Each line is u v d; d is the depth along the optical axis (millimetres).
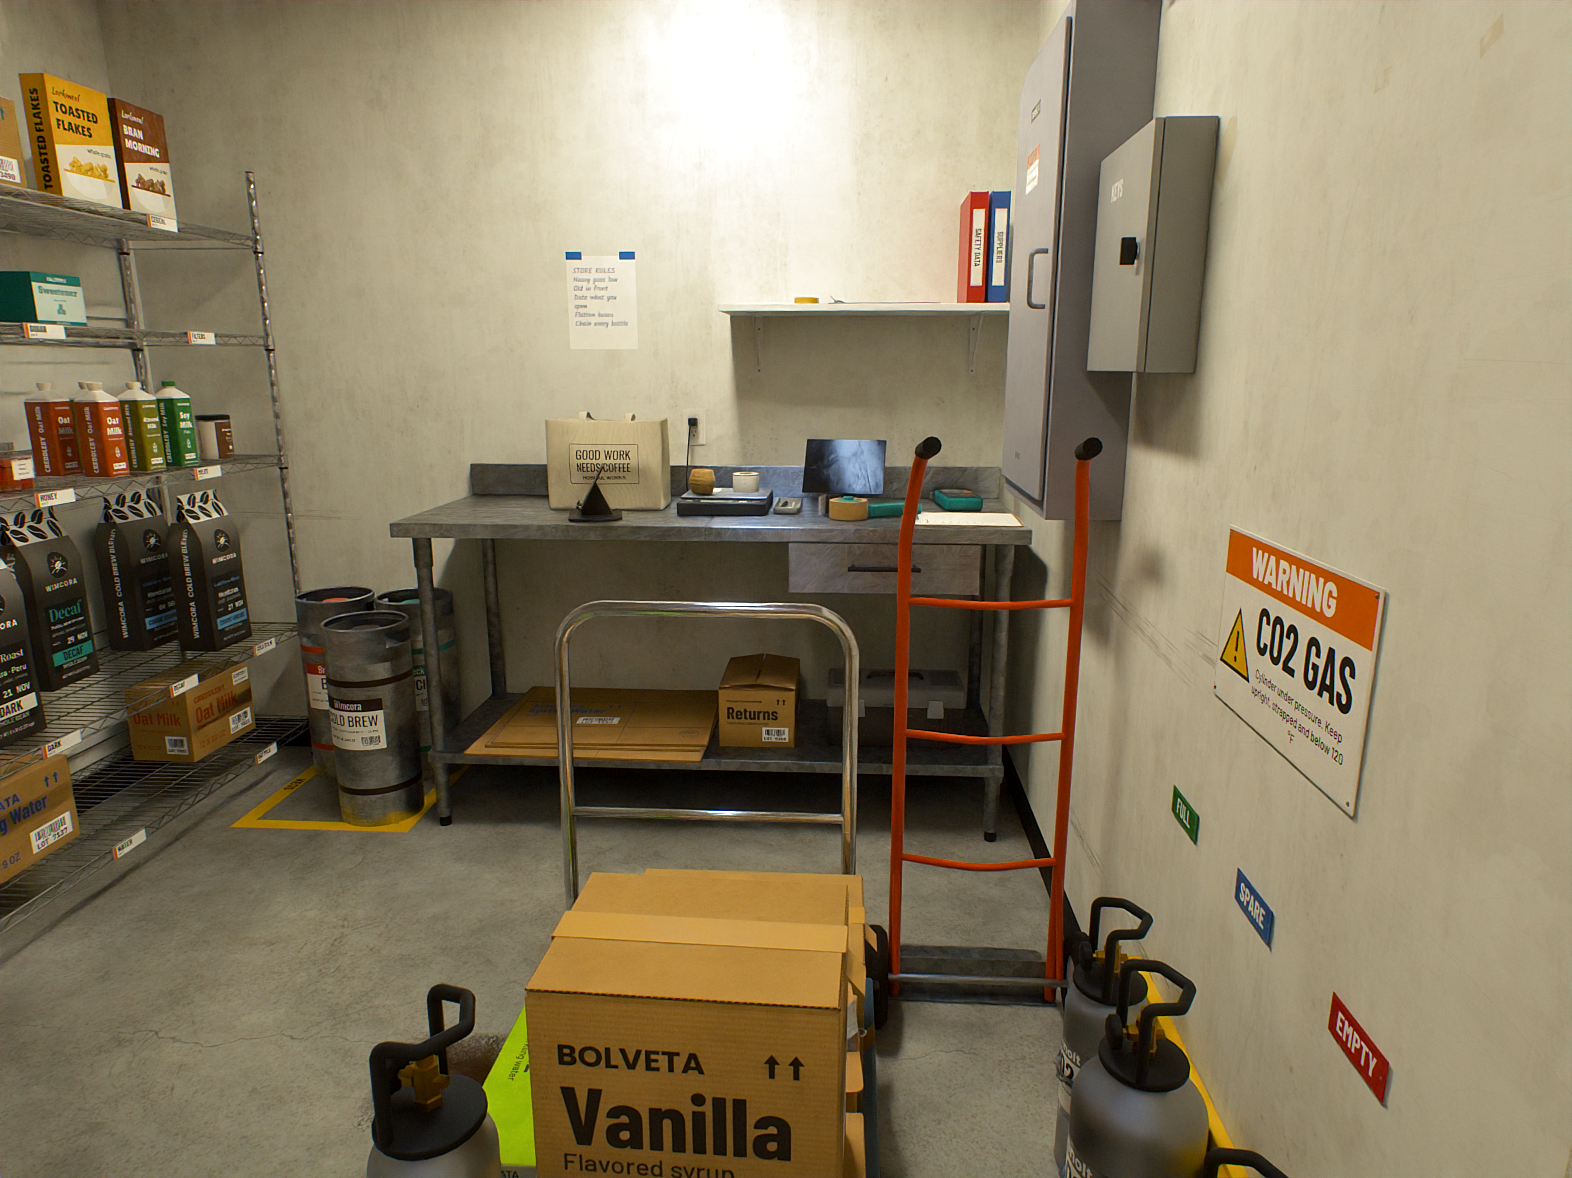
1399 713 931
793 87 2894
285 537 3304
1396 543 940
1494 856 792
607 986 931
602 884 1113
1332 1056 1048
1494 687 795
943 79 2865
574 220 3016
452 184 3014
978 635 3140
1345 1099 1020
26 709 2265
